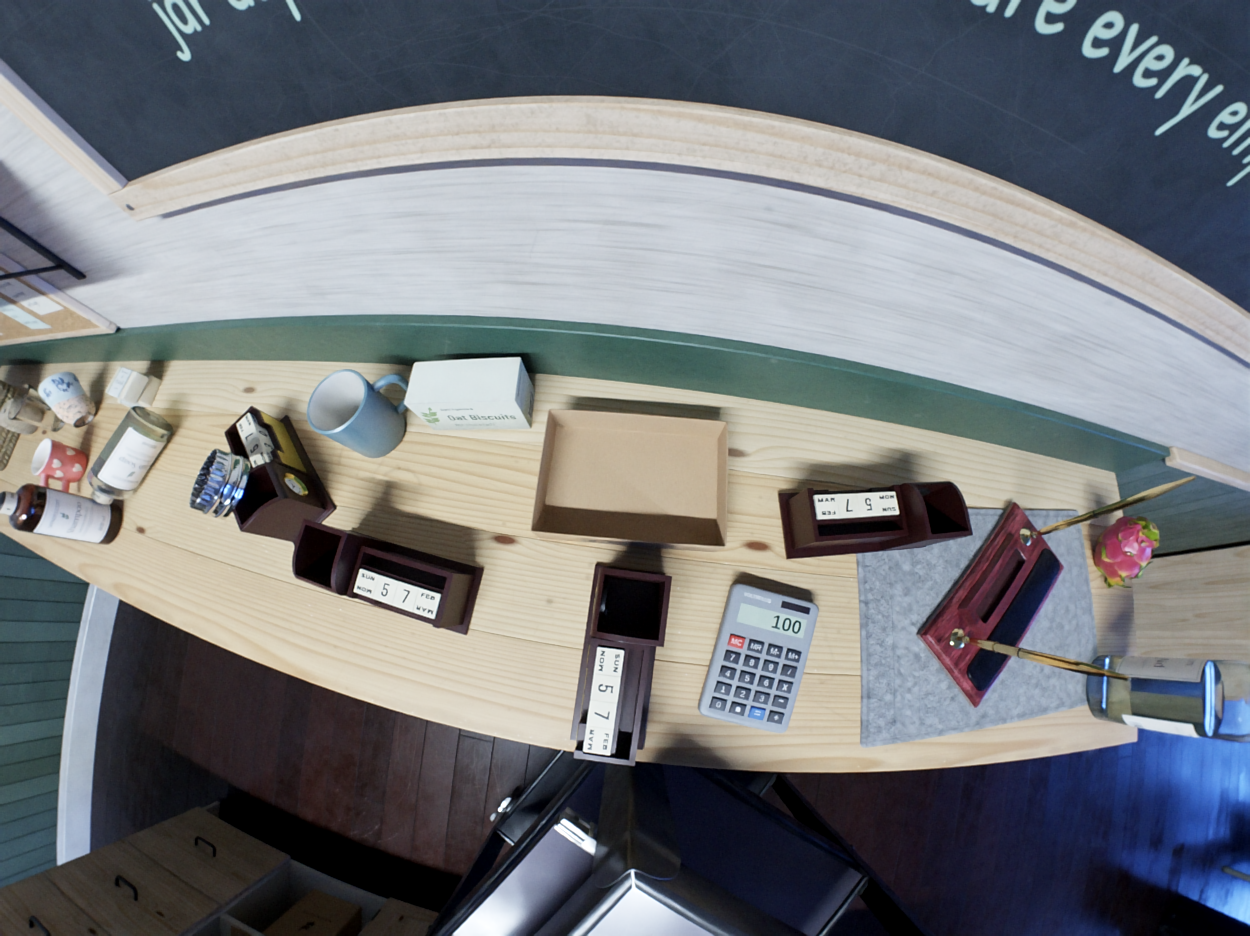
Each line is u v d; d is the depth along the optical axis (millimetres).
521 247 302
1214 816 839
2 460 461
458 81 163
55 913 350
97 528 392
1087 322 237
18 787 694
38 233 225
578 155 199
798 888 498
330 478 448
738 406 467
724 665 372
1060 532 410
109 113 135
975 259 226
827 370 381
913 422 444
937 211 185
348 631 396
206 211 247
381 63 149
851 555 415
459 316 398
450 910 598
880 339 339
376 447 427
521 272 332
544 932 231
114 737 1078
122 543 424
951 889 941
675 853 261
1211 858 772
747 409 466
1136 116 95
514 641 395
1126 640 366
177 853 721
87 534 379
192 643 1222
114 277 317
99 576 408
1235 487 359
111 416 492
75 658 1038
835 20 115
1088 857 903
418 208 264
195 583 409
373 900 896
